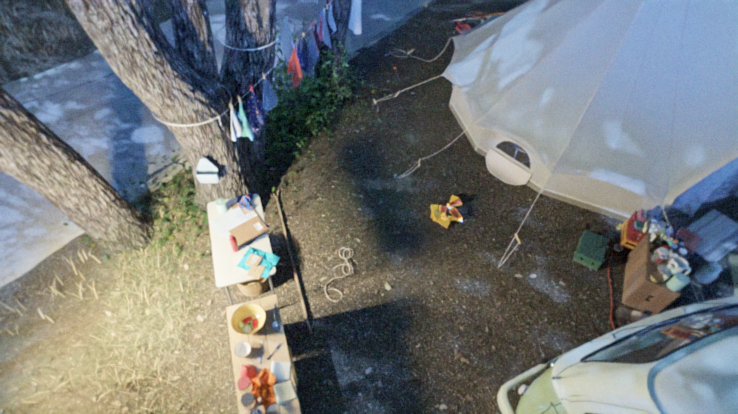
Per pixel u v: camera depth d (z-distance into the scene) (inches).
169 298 151.57
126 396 121.63
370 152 213.53
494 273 169.31
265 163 190.25
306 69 178.48
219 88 145.67
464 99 223.41
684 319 103.48
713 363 72.54
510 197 197.38
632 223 175.91
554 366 96.49
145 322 141.75
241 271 133.12
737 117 161.26
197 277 160.78
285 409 113.23
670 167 171.39
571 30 187.46
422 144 219.58
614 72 177.59
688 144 168.76
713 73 166.68
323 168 203.25
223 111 145.37
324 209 186.70
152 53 118.03
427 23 308.33
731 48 164.66
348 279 163.98
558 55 189.25
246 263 134.87
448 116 236.07
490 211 190.95
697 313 104.51
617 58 177.24
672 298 150.46
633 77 176.13
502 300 161.45
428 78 260.80
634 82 176.03
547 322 156.47
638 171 174.65
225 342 145.56
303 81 215.80
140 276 155.58
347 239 176.61
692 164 167.40
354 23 208.21
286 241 173.16
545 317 157.76
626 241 175.43
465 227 184.02
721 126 163.55
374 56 274.85
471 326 153.84
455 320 155.06
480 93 208.37
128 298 147.23
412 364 143.69
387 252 173.17
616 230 187.29
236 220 146.24
